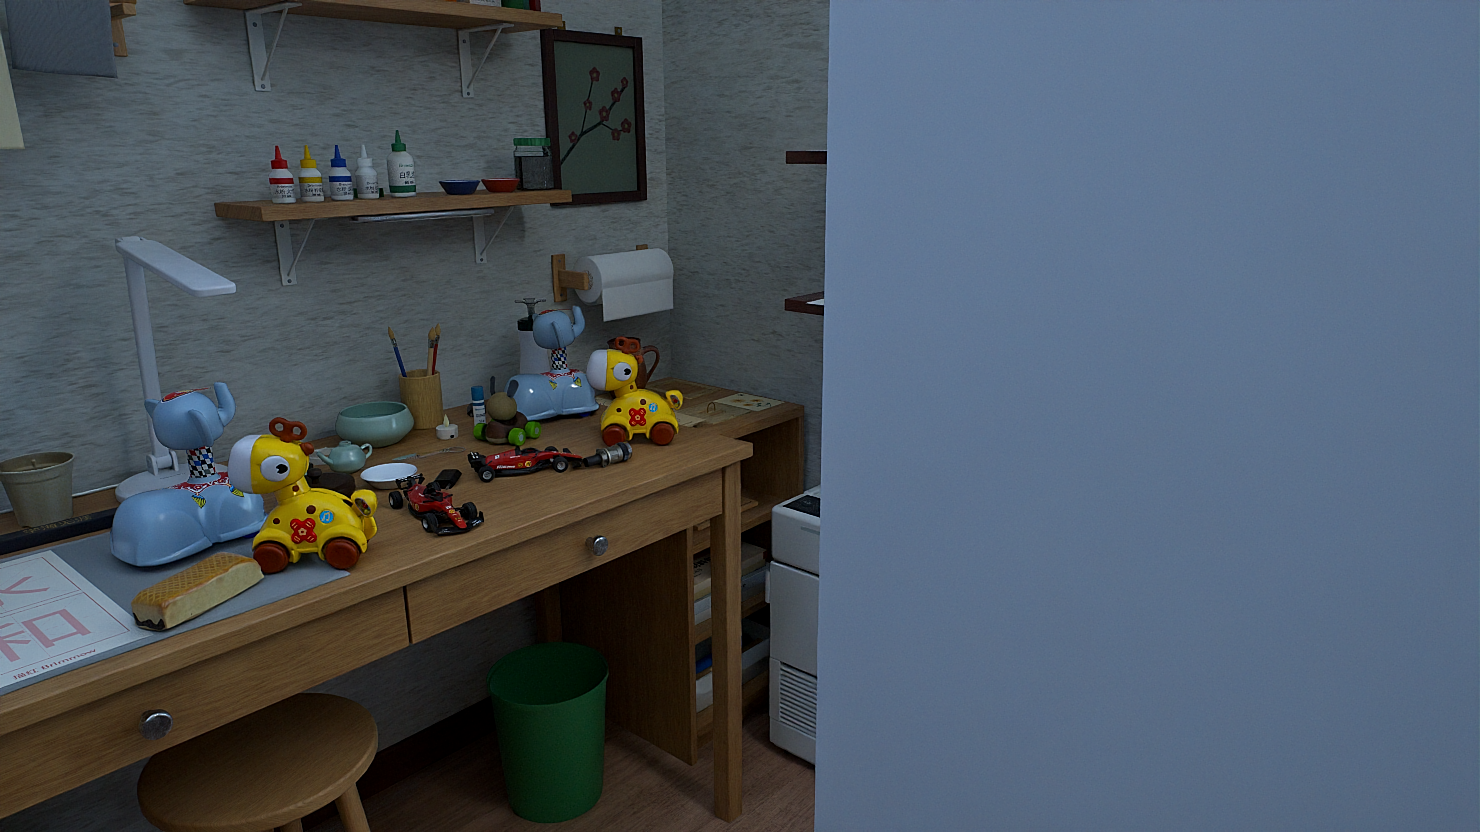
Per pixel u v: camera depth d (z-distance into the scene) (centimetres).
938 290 42.2
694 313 226.2
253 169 154.7
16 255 133.3
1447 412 30.8
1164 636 38.6
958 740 46.7
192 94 146.2
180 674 101.6
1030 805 44.6
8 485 127.7
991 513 42.8
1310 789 36.0
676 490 155.3
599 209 209.8
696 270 222.9
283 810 121.5
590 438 167.8
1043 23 36.7
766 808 186.8
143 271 136.7
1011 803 45.3
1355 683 34.2
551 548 137.4
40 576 114.9
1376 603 33.3
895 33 41.0
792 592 189.2
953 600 45.1
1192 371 35.7
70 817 151.4
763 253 208.6
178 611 102.1
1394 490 32.2
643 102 211.4
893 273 43.6
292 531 114.6
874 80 42.1
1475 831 32.7
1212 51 33.1
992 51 38.3
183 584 104.0
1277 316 33.4
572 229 205.2
